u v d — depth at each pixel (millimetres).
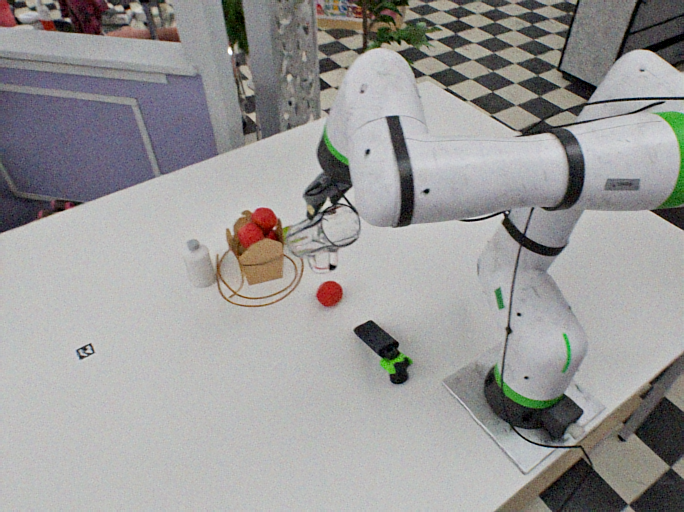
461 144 598
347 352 1159
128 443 1014
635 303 1250
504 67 4079
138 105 1763
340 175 759
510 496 936
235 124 1823
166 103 1739
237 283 1308
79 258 1377
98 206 1530
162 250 1395
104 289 1299
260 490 948
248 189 1580
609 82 798
